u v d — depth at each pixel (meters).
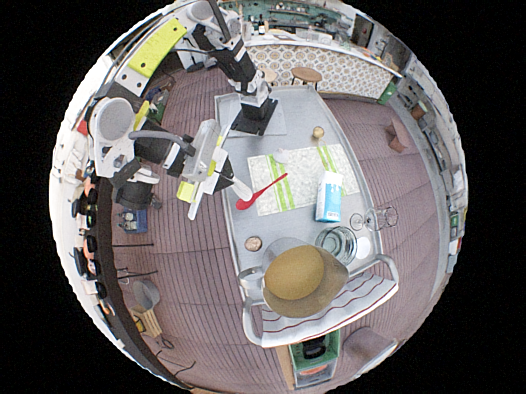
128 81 0.066
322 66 1.143
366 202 0.383
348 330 0.861
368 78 1.188
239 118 0.468
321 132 0.415
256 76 0.277
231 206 0.404
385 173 1.331
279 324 0.266
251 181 0.422
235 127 0.466
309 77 0.931
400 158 1.381
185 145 0.144
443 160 1.117
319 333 0.194
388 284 0.231
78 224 0.421
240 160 0.442
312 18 1.193
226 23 0.099
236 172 0.432
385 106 1.697
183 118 1.698
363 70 1.072
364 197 0.389
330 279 0.214
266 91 0.381
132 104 0.087
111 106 0.061
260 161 0.433
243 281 0.214
